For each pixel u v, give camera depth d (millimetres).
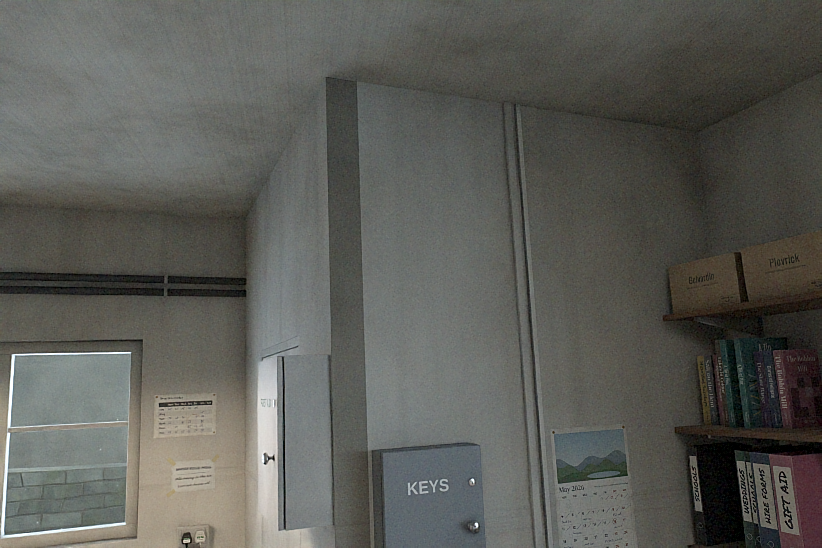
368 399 1814
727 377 2055
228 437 3260
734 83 2096
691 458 2134
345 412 1782
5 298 2993
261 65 1854
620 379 2157
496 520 1898
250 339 3199
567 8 1633
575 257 2174
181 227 3350
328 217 1863
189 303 3300
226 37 1701
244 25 1649
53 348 3090
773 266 1870
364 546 1738
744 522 1942
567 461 2023
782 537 1783
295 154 2310
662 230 2344
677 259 2347
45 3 1523
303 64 1858
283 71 1894
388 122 1991
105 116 2145
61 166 2586
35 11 1553
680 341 2285
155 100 2045
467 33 1730
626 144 2349
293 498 1699
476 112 2122
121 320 3165
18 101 2013
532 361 2038
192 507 3141
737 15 1698
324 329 1871
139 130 2269
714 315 2089
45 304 3052
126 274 3210
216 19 1617
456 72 1944
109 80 1904
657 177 2380
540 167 2183
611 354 2161
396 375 1858
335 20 1643
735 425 2023
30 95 1977
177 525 3103
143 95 2008
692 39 1810
